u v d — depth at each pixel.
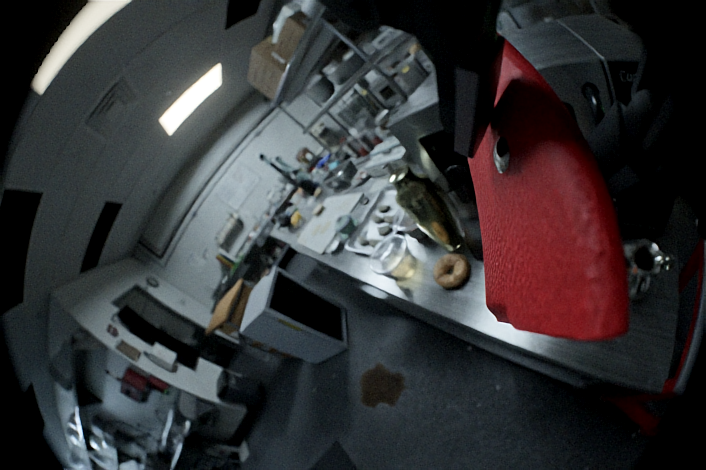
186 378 1.802
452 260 0.434
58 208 0.584
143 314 3.183
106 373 1.031
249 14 1.316
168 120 1.835
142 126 1.397
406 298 0.505
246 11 1.223
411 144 0.375
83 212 1.030
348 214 0.889
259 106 3.997
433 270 0.462
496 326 0.307
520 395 0.675
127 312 1.692
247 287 2.045
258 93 3.907
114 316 1.504
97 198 1.214
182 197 3.506
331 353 1.791
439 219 0.402
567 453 0.284
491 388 0.814
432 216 0.395
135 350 1.437
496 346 0.747
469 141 0.051
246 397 2.066
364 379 1.447
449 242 0.452
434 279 0.450
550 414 0.493
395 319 1.601
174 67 1.168
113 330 1.301
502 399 0.732
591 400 0.360
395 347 1.442
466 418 0.799
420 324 1.409
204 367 2.259
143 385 1.232
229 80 2.487
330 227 1.110
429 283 0.479
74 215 0.878
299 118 4.535
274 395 2.087
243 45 1.895
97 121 0.667
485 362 0.929
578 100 0.106
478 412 0.777
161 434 1.342
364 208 0.972
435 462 0.721
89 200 1.075
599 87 0.069
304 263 3.676
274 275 1.651
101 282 1.642
